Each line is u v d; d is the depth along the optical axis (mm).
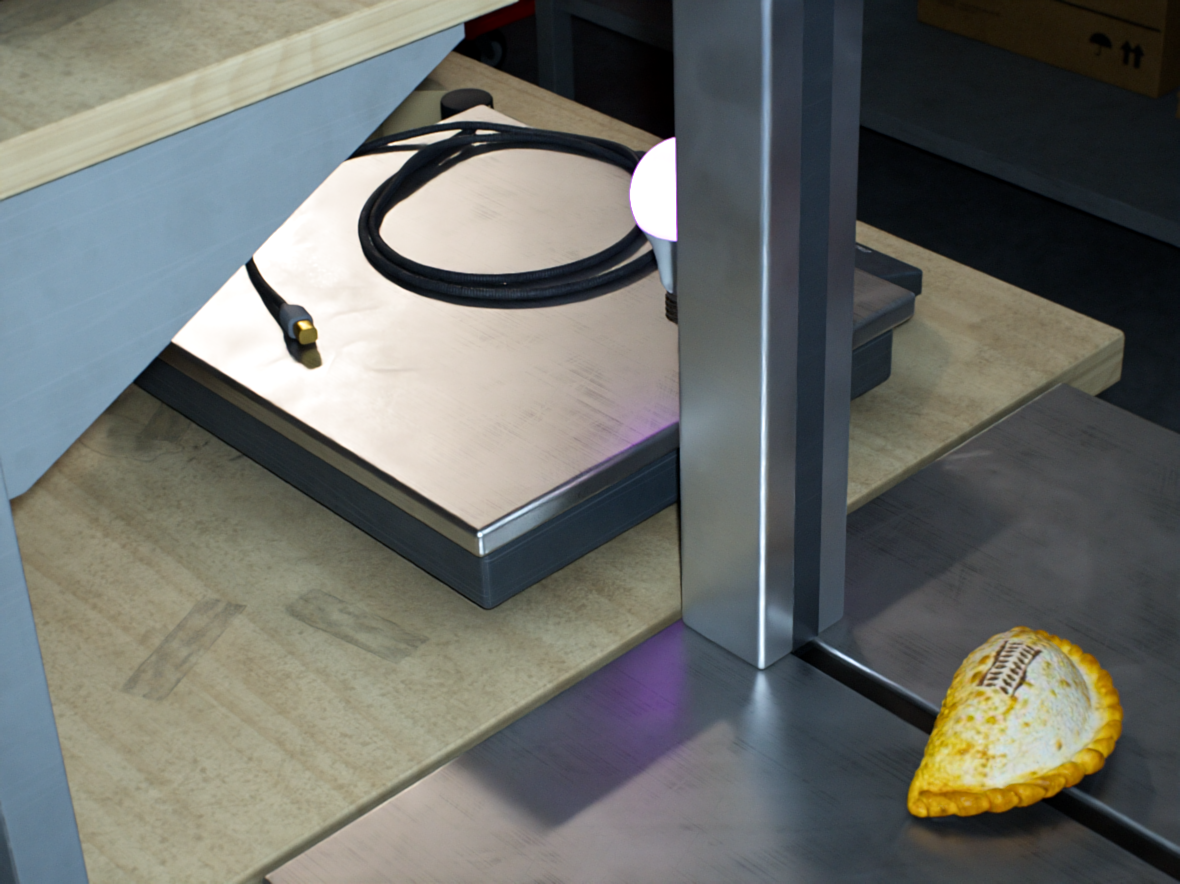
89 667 1103
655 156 1152
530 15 3821
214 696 1081
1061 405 1269
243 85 817
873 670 1081
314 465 1175
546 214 1330
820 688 1071
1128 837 986
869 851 978
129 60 811
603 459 1112
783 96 926
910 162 3315
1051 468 1217
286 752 1046
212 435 1273
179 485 1232
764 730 1047
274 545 1183
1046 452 1230
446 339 1214
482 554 1071
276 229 871
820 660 1094
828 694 1067
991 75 3078
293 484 1202
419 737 1051
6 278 794
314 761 1040
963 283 1387
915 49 3158
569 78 3483
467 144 1412
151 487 1232
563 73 3470
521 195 1352
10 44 827
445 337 1216
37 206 791
